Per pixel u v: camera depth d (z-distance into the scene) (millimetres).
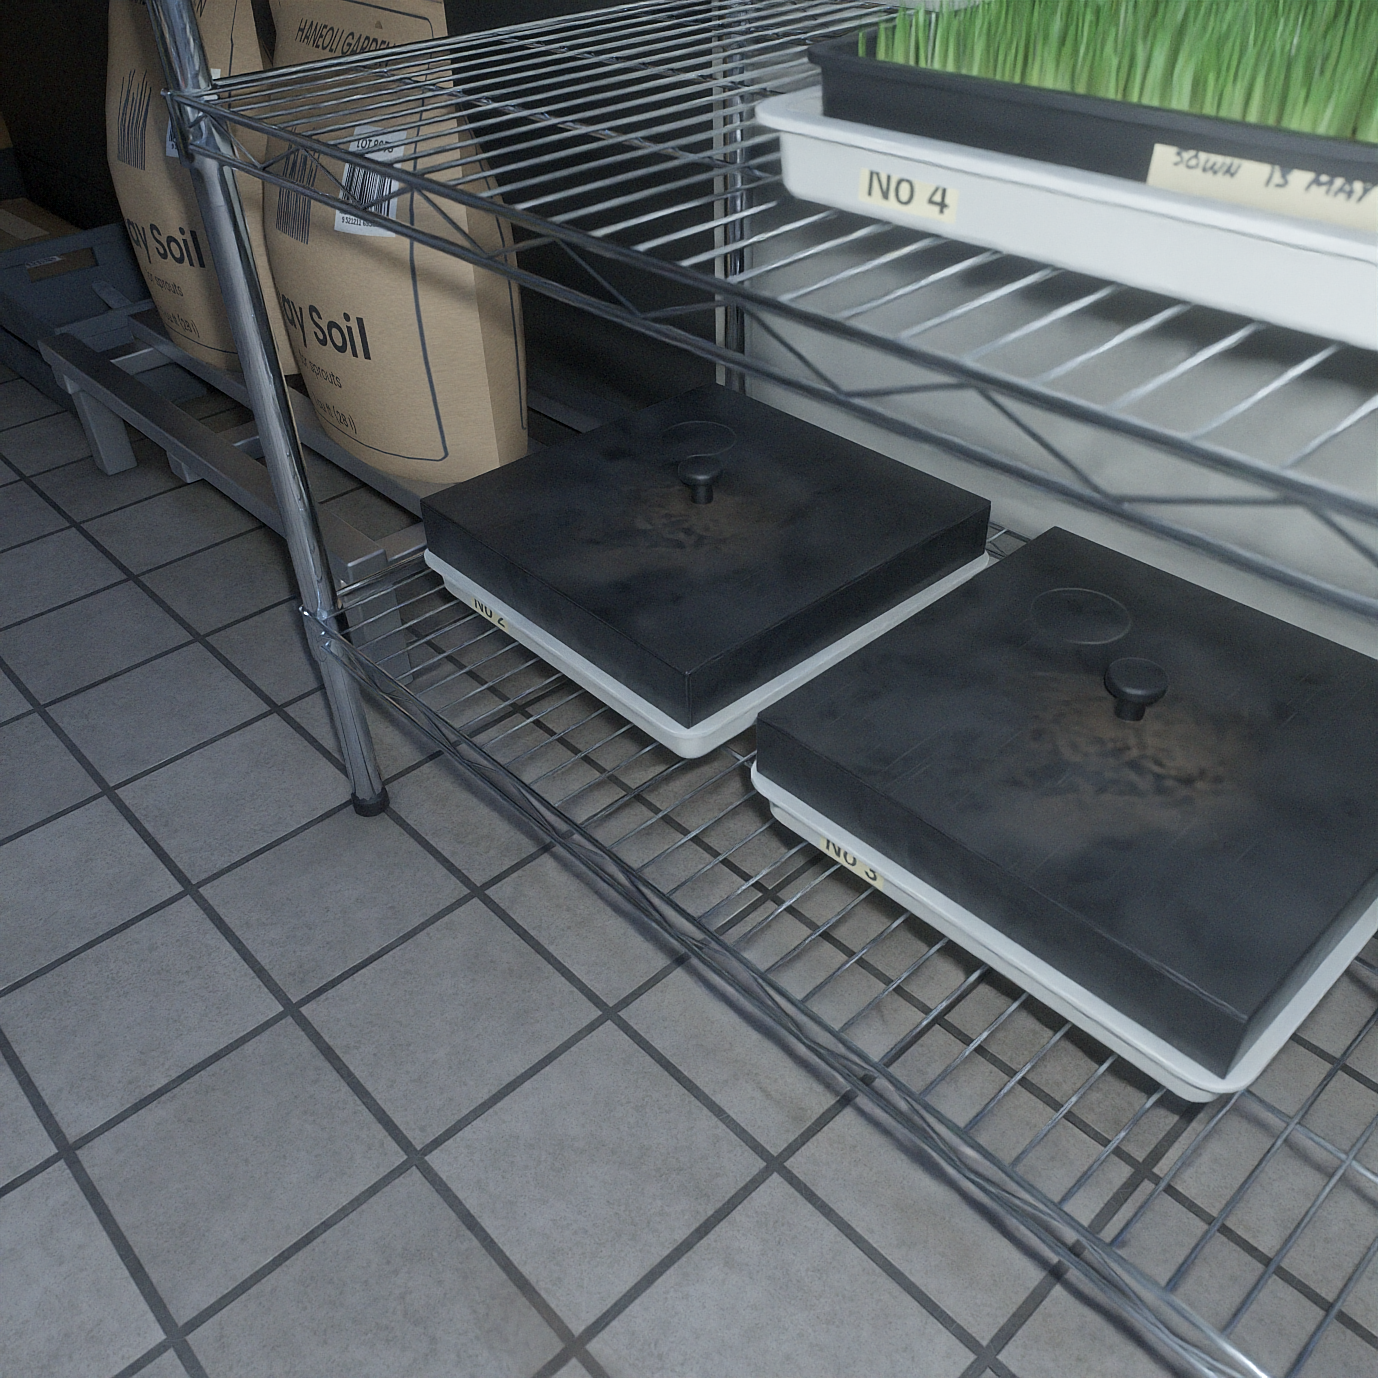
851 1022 605
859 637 801
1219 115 382
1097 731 654
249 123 631
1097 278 830
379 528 1392
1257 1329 678
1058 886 568
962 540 847
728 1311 693
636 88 668
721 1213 739
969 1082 806
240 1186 761
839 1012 852
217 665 1192
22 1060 838
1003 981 870
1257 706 667
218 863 981
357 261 1016
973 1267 709
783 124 468
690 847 982
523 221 494
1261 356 771
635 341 1227
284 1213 746
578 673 809
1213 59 416
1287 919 549
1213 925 547
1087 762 635
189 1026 857
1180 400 824
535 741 1090
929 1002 857
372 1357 678
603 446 930
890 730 659
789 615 748
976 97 428
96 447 1490
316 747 1091
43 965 903
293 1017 861
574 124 620
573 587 777
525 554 810
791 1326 686
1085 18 458
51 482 1499
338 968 894
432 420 1094
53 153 2234
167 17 660
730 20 816
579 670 784
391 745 1091
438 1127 790
